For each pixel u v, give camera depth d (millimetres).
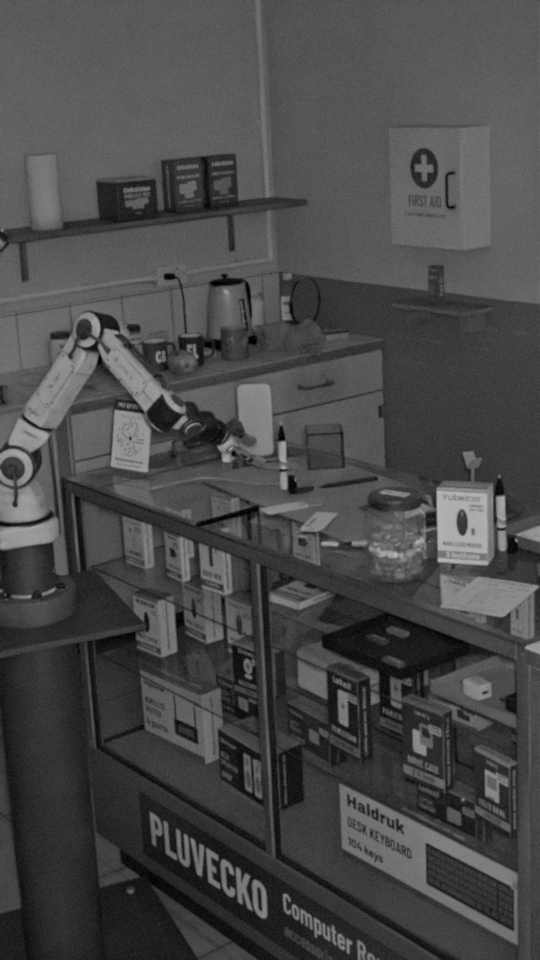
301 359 4744
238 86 5084
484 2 4315
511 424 4582
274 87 5139
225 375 4565
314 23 4910
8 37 4521
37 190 4509
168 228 5013
